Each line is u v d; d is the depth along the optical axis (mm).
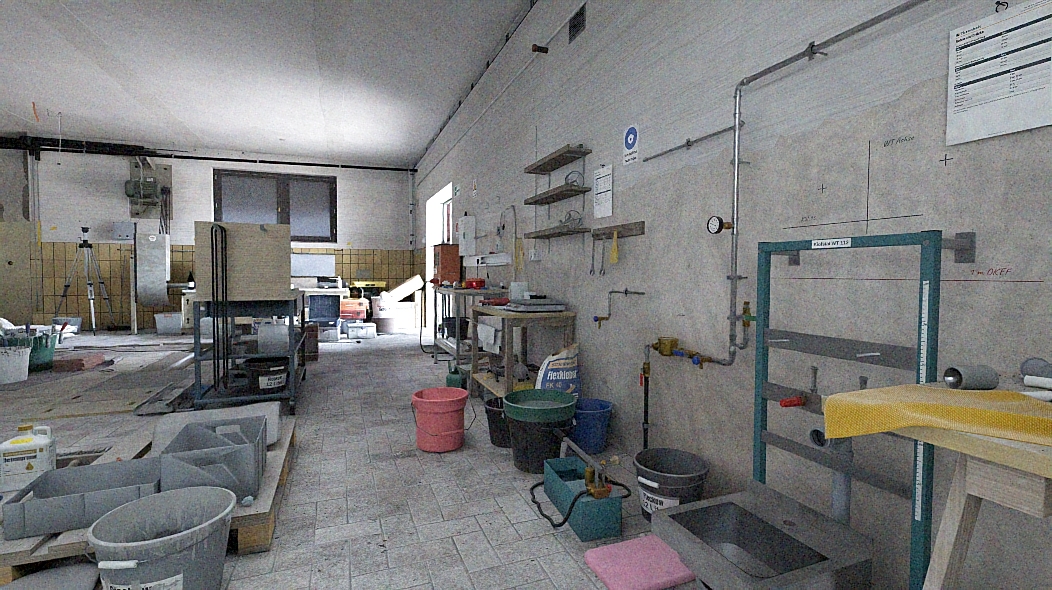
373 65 5172
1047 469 572
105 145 8077
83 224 8067
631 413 2656
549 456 2405
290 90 5900
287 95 6068
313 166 9344
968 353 1232
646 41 2505
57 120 7136
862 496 1485
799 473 1688
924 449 1187
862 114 1476
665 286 2372
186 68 5277
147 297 7653
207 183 8704
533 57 3895
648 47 2489
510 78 4470
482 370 3975
